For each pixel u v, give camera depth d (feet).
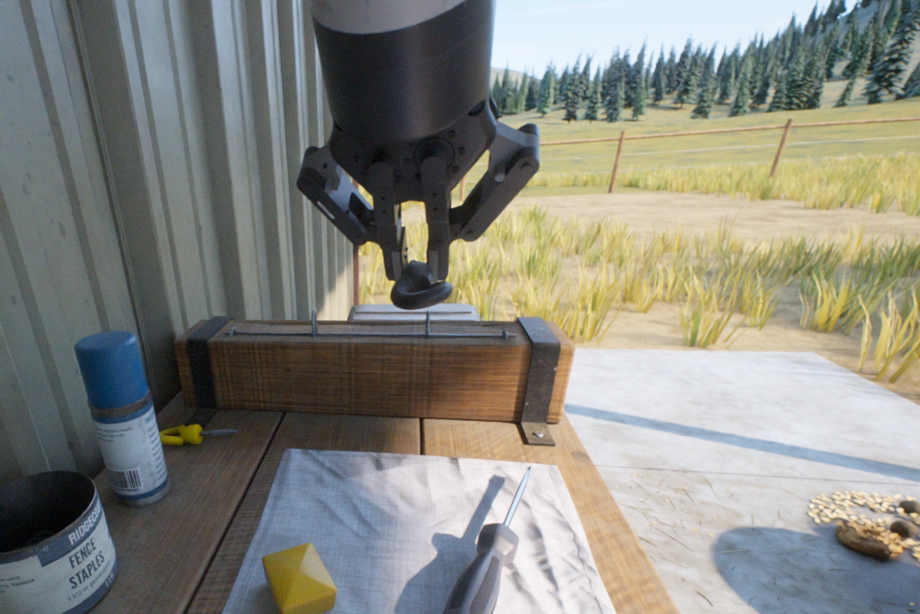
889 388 7.623
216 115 2.634
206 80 2.551
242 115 3.207
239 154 3.194
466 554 1.202
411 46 0.582
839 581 4.456
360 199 0.977
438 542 1.246
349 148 0.813
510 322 1.851
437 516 1.336
